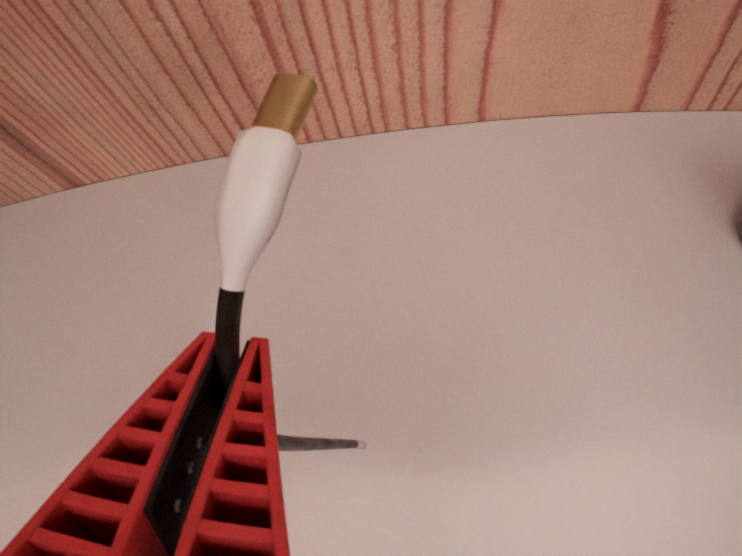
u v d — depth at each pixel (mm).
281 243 489
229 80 423
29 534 57
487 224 463
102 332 485
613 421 383
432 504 384
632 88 448
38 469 441
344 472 403
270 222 91
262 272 481
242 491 72
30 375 482
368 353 437
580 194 460
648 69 418
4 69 355
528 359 414
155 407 85
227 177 92
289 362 445
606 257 434
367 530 383
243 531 66
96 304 499
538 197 465
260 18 357
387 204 486
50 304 509
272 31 371
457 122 507
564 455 381
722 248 418
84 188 562
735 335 387
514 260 447
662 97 458
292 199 505
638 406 384
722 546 326
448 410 409
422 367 425
